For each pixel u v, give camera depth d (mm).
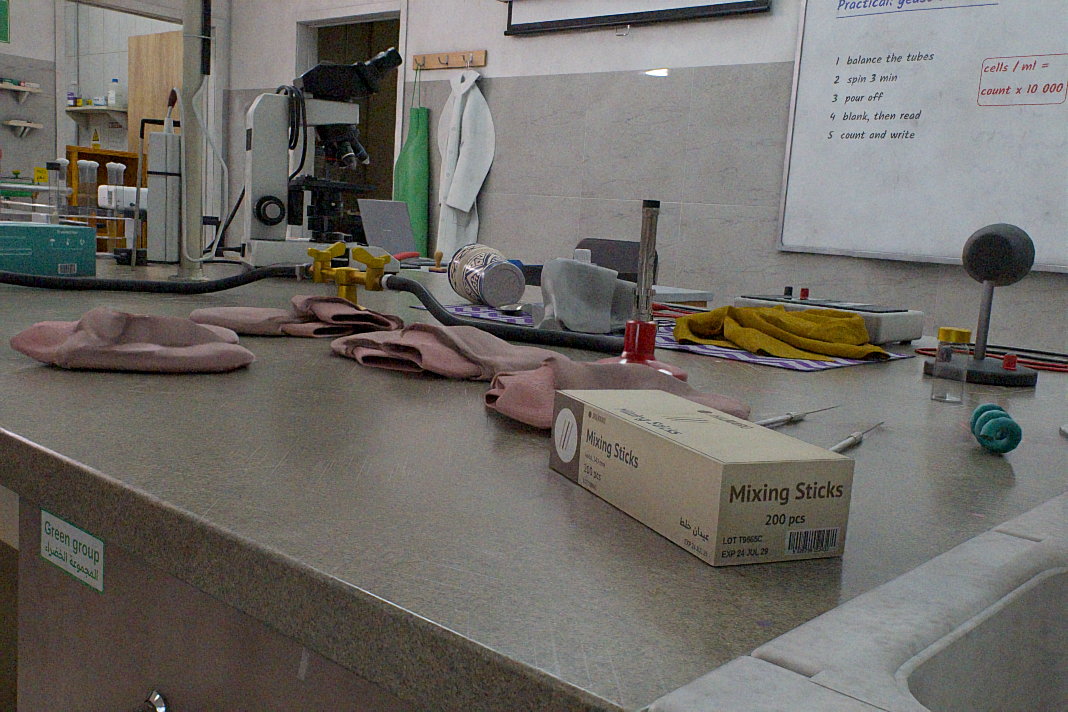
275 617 376
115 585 523
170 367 720
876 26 4060
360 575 357
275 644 431
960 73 3860
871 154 4101
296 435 562
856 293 4193
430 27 5759
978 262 970
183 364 724
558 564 382
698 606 350
